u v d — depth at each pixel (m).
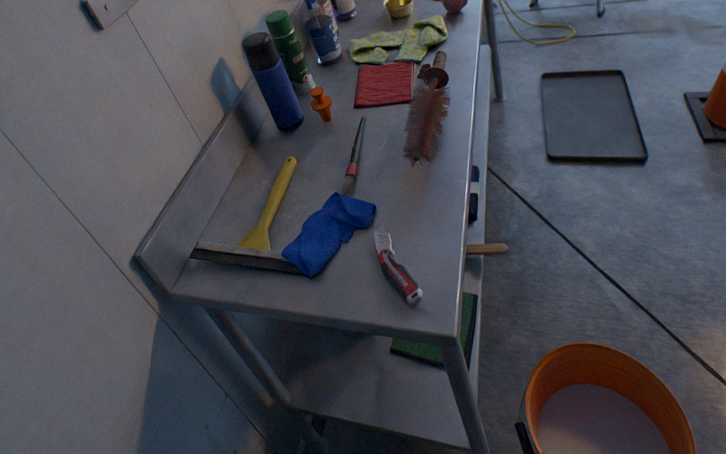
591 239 1.693
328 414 1.192
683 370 1.323
